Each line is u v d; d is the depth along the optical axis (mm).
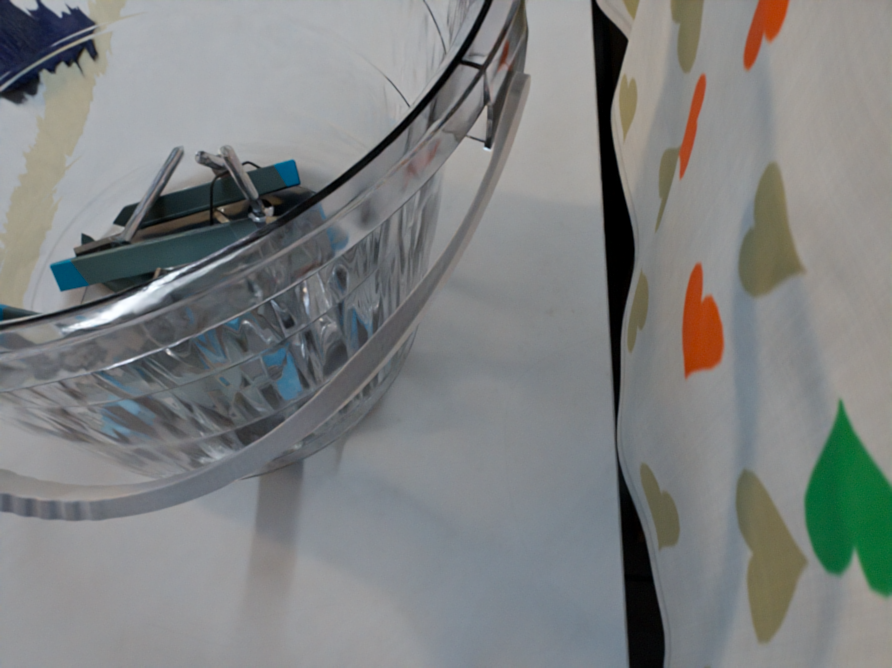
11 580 397
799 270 213
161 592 393
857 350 194
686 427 316
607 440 425
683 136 376
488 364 446
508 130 221
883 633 179
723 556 293
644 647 1041
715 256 275
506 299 465
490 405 435
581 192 500
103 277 420
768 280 230
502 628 382
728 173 272
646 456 372
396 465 420
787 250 217
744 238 246
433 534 403
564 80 544
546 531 403
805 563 226
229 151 407
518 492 413
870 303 186
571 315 460
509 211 494
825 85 195
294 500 413
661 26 408
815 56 204
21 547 404
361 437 428
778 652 237
